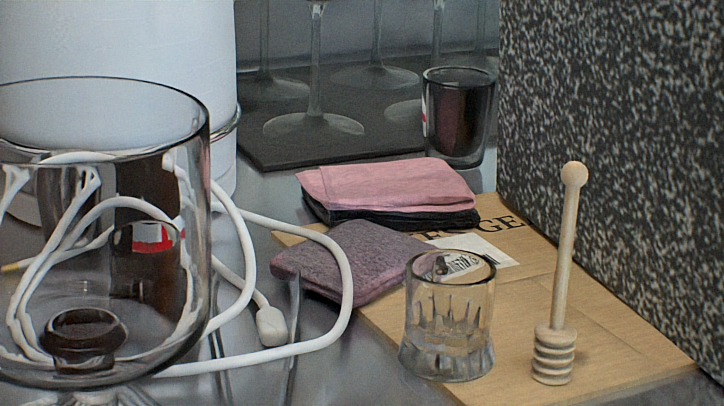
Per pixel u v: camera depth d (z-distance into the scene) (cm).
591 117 68.5
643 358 63.4
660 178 63.2
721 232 59.1
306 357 63.3
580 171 57.0
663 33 60.6
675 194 62.2
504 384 60.7
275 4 106.9
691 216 61.3
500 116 79.0
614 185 67.6
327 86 103.1
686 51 59.1
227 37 77.1
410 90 102.9
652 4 61.0
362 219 75.1
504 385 60.6
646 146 63.9
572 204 57.7
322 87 102.8
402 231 77.1
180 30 72.9
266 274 71.8
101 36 70.8
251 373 61.6
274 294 69.6
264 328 63.5
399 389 60.7
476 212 78.1
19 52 71.6
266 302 66.5
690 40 58.6
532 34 73.1
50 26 70.6
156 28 71.9
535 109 74.5
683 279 62.9
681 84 60.0
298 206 81.2
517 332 65.6
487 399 59.3
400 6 112.0
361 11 110.6
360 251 70.3
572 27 68.6
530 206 77.5
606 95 66.6
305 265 68.9
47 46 71.0
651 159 63.7
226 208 67.7
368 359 63.3
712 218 59.6
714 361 61.6
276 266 69.6
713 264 60.2
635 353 63.9
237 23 106.0
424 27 113.9
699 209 60.5
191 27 73.4
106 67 71.4
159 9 71.7
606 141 67.5
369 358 63.4
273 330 63.3
